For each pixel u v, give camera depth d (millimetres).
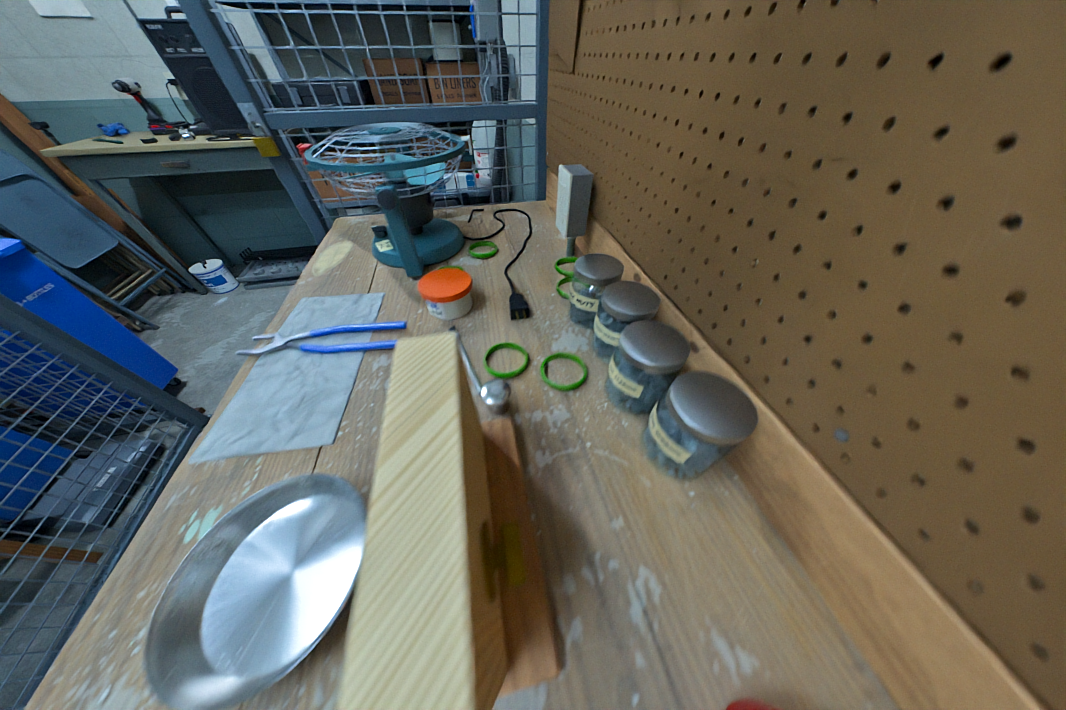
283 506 283
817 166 202
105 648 226
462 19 1693
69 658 223
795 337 230
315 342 461
